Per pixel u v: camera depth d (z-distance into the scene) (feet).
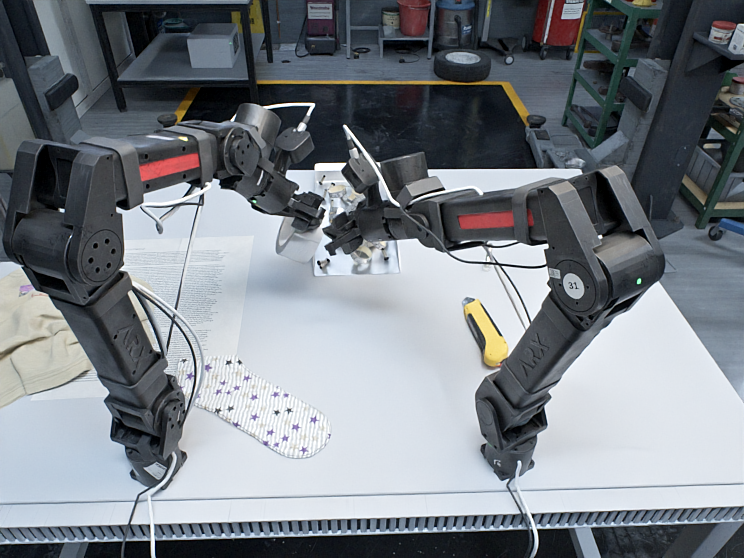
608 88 10.266
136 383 2.006
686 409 2.713
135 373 1.986
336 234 2.695
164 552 4.997
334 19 16.250
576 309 1.605
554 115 13.046
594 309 1.543
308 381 2.824
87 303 1.699
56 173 1.625
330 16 15.825
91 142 1.711
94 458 2.458
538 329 1.868
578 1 15.232
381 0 16.546
